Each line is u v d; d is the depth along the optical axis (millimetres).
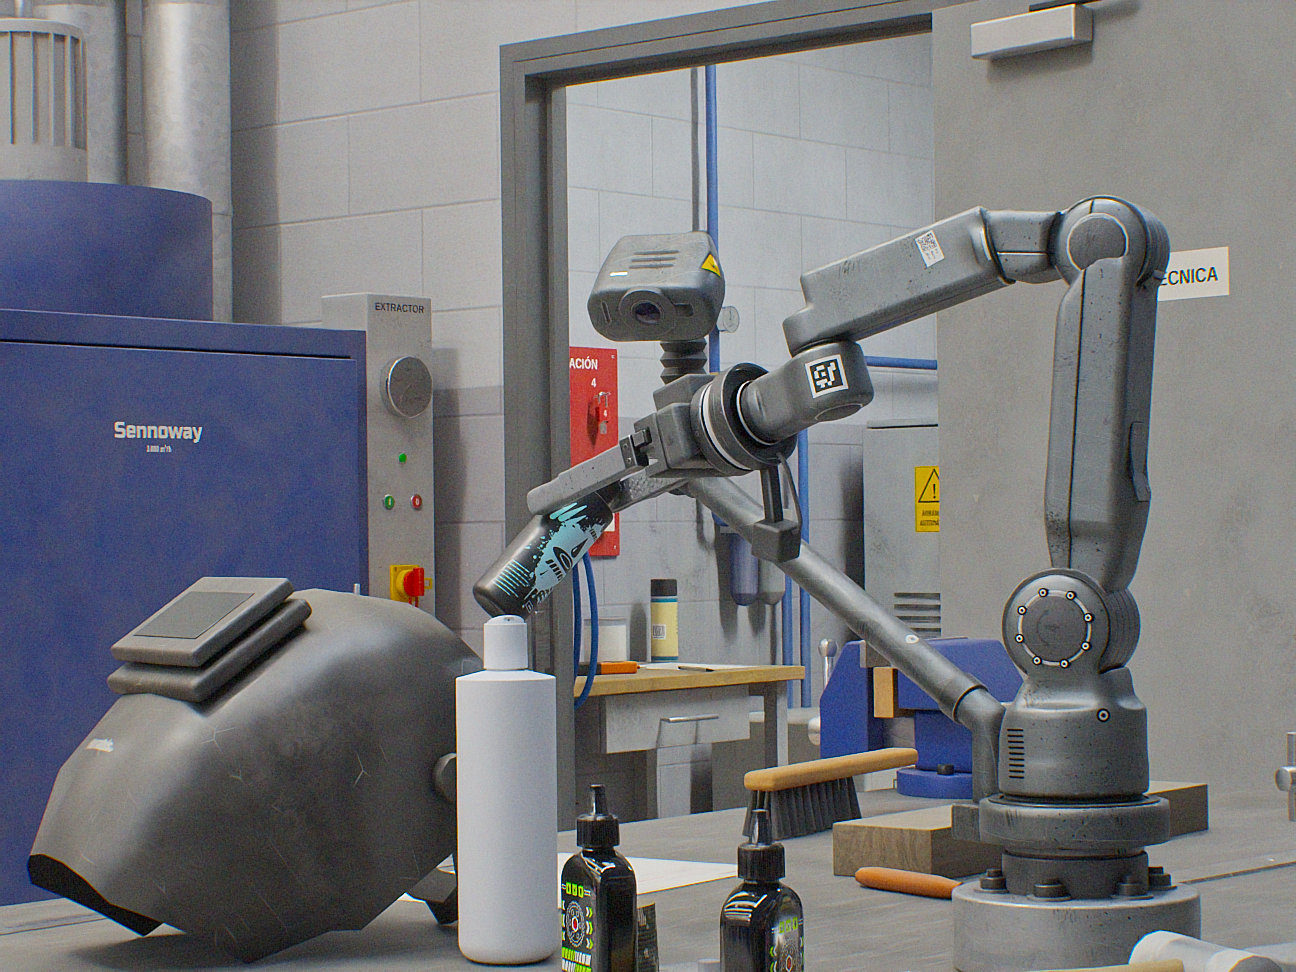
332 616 1840
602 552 6864
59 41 5038
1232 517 4156
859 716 2883
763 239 7382
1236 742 4151
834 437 7598
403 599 5221
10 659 4537
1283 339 4085
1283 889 2074
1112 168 4332
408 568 5232
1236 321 4150
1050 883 1678
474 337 5358
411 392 5227
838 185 7633
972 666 2839
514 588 1897
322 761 1781
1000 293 4511
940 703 1848
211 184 5486
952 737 2822
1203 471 4197
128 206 4856
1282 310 4086
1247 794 2792
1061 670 1695
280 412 4983
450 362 5399
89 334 4696
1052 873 1687
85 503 4656
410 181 5470
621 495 1954
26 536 4566
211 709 1782
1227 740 4163
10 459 4545
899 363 7670
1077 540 1699
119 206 4843
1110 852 1688
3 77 5001
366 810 1792
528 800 1757
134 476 4735
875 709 2864
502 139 5302
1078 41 4352
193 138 5470
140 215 4872
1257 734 4121
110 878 1748
